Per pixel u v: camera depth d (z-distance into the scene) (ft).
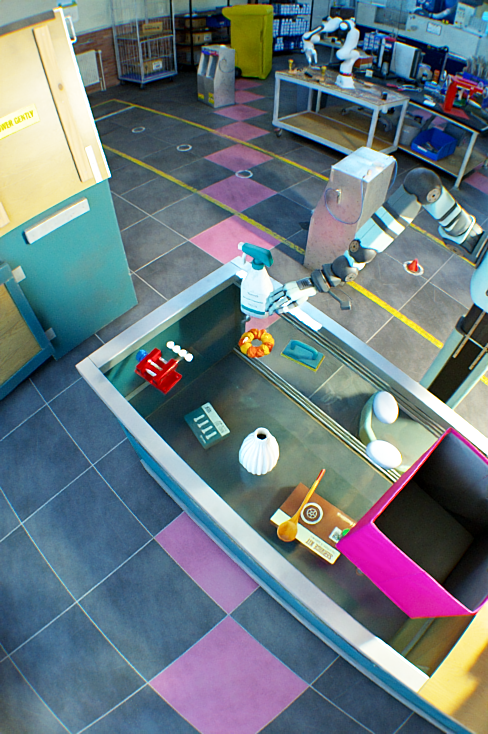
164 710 4.347
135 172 11.573
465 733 3.030
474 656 2.346
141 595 5.321
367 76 11.575
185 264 9.079
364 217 7.463
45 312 6.616
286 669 4.763
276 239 9.638
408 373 7.561
